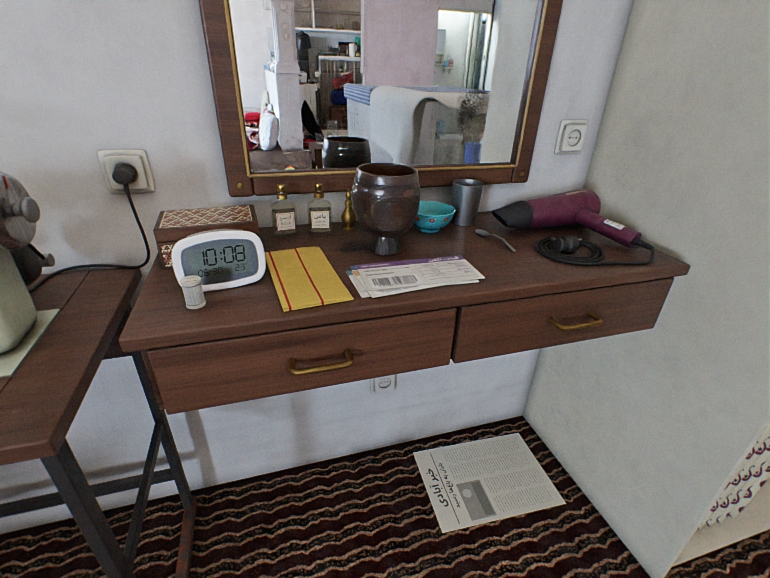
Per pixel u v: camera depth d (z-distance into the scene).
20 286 0.612
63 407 0.505
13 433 0.468
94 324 0.665
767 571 1.080
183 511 1.177
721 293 0.810
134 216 0.831
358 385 1.230
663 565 1.016
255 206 0.892
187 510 1.145
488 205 1.063
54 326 0.656
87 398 0.992
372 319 0.640
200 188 0.843
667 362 0.940
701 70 0.797
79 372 0.562
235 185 0.834
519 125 0.963
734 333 0.795
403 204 0.718
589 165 1.096
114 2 0.671
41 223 0.790
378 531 1.143
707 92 0.791
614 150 1.011
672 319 0.916
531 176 1.060
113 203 0.809
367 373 0.688
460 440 1.432
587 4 0.894
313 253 0.779
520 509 1.211
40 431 0.472
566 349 1.265
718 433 0.848
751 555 1.115
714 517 1.046
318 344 0.631
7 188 0.528
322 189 0.843
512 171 1.011
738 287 0.779
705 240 0.827
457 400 1.395
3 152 0.721
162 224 0.702
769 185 0.713
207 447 1.174
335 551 1.092
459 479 1.294
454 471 1.319
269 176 0.844
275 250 0.801
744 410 0.794
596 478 1.205
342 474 1.299
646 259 0.816
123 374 0.990
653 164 0.916
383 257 0.786
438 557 1.086
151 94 0.744
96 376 0.972
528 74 0.911
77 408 0.532
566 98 0.985
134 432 1.077
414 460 1.353
